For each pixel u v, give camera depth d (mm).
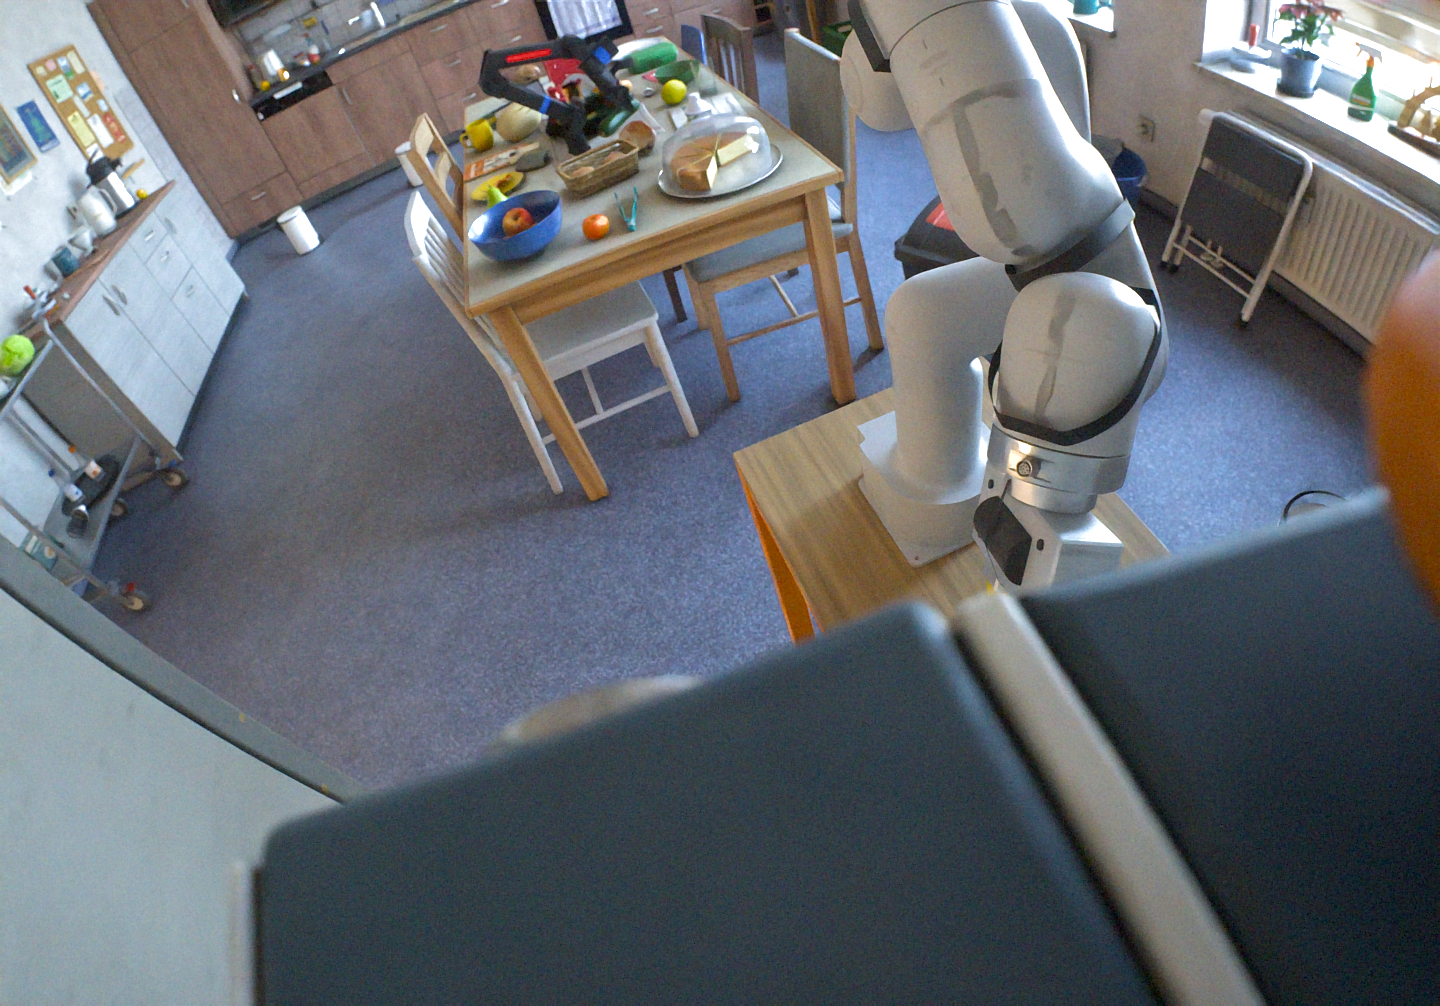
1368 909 50
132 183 3511
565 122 1891
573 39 1745
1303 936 51
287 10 4148
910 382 582
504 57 1707
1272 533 82
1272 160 1631
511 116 2121
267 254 4385
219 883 215
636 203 1623
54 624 192
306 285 3759
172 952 177
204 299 3370
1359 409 1623
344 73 4170
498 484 2206
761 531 924
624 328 1808
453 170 2181
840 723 81
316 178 4583
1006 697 79
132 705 214
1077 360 316
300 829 85
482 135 2191
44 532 2049
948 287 531
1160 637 77
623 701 96
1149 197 2426
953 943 62
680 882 72
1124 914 60
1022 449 346
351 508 2304
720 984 64
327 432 2656
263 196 4519
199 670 1963
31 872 141
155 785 208
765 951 65
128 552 2491
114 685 209
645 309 1842
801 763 79
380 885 78
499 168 2059
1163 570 83
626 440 2203
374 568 2086
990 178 322
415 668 1801
